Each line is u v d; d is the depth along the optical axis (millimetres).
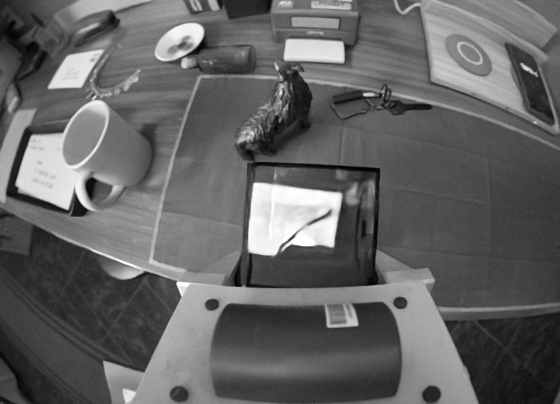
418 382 60
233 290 109
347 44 299
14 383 818
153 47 342
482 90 259
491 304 218
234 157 280
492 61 269
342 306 79
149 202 279
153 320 975
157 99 312
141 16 374
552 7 176
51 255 1090
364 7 325
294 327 70
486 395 745
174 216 271
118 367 319
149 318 978
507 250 229
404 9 321
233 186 273
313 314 75
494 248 232
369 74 293
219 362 62
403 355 71
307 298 103
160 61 330
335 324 69
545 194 236
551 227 226
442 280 232
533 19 205
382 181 261
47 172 285
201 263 258
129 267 581
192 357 75
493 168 252
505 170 250
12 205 310
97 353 943
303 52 295
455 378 57
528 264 221
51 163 287
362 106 282
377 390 57
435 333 77
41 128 311
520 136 258
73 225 283
